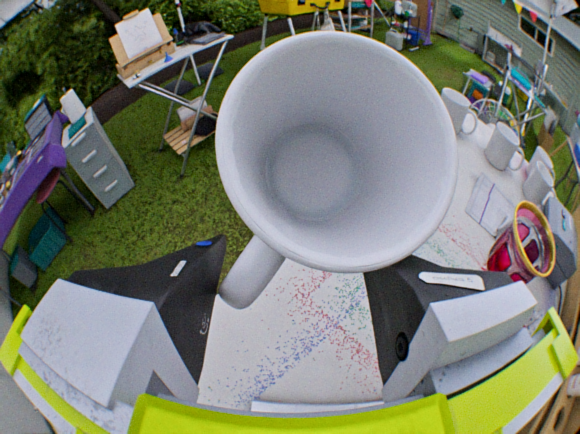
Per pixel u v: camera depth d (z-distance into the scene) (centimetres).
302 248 6.8
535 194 34.6
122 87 274.5
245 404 25.9
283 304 33.5
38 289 111.3
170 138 157.7
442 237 36.5
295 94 9.8
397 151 10.0
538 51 140.4
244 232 128.5
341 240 8.6
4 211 64.2
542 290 26.3
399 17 427.4
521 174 42.7
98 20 174.8
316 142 15.3
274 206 10.6
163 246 125.8
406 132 8.9
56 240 124.2
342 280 34.6
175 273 6.2
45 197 100.5
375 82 8.2
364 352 28.8
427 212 7.1
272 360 29.3
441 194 6.9
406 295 5.6
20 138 150.6
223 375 28.3
